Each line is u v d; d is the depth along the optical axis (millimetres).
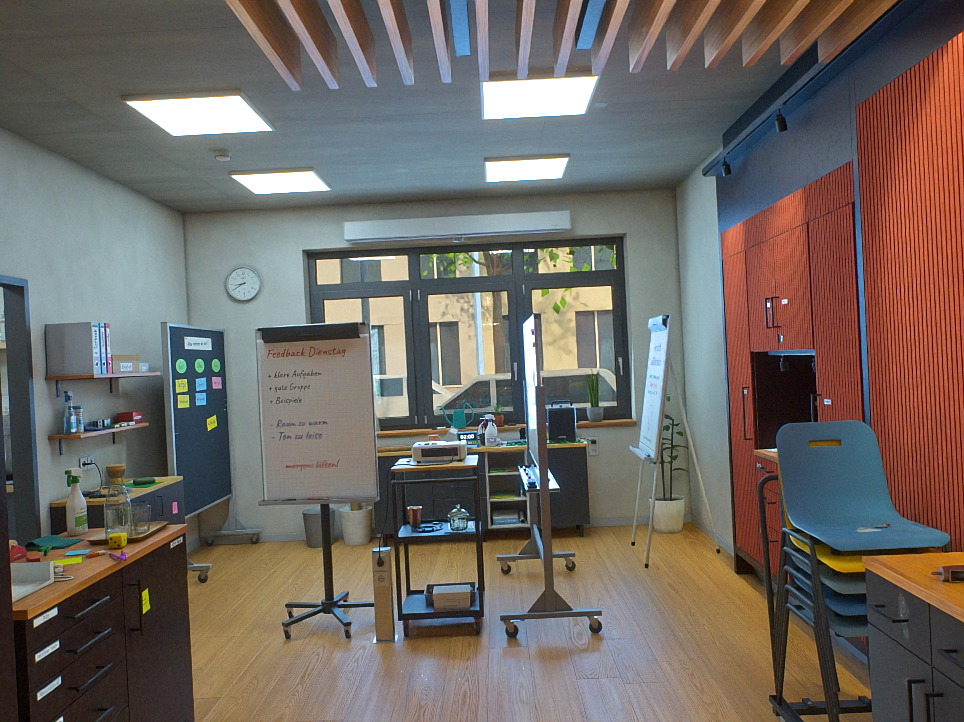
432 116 4520
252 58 3557
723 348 5614
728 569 5294
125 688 2649
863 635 2493
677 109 4616
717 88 4280
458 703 3421
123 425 5194
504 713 3302
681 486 6813
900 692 2187
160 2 2983
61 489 4742
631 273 6810
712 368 5923
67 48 3353
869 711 2936
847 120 3283
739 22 2770
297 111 4316
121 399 5558
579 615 4179
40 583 2360
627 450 6817
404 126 4683
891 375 3022
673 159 5810
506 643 4117
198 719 3390
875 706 2341
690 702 3319
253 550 6562
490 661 3881
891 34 2900
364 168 5625
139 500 4868
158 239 6316
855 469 2924
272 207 6804
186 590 3195
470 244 7036
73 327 4634
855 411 3343
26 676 2117
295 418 4500
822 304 3626
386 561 4222
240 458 6856
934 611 1992
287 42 3025
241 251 6848
